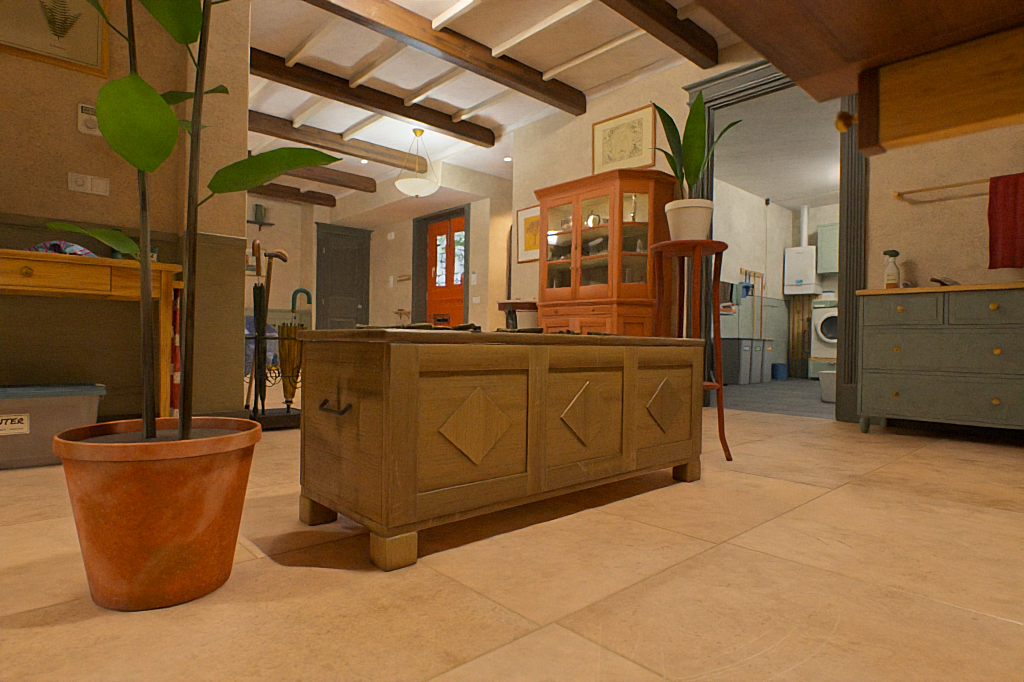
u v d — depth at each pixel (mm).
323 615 968
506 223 7698
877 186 3505
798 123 5453
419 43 4054
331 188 8672
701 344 1979
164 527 958
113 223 2523
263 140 6603
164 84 2646
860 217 3554
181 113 2665
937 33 466
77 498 946
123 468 920
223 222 2724
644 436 1765
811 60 516
